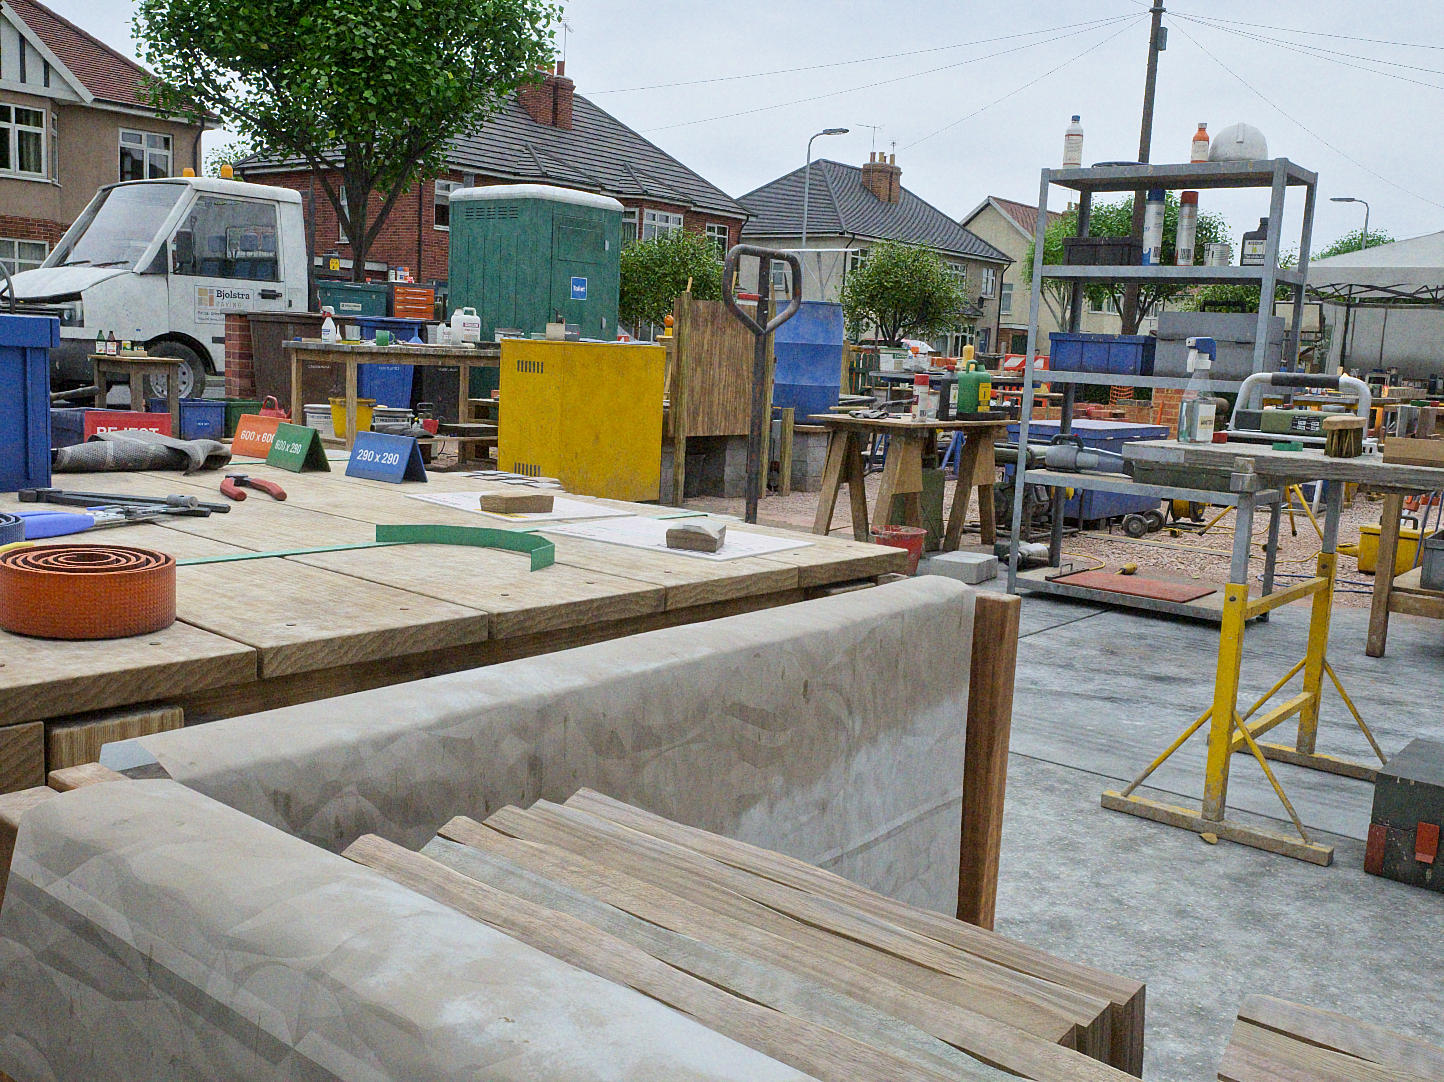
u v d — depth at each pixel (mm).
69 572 726
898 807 1043
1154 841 2650
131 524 1127
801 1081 350
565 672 755
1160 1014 1943
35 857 498
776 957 489
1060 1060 426
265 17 19829
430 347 8424
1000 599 1123
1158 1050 1841
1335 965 2134
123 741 591
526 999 374
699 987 462
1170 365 4889
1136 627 4809
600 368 7014
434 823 670
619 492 7253
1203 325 4801
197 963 429
